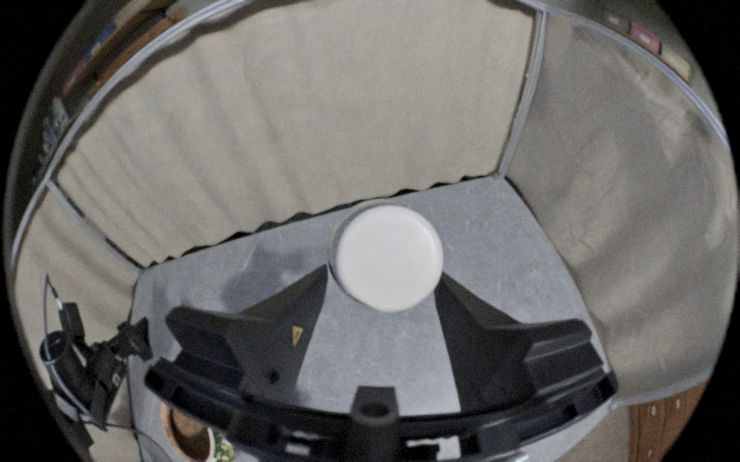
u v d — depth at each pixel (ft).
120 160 0.996
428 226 0.253
